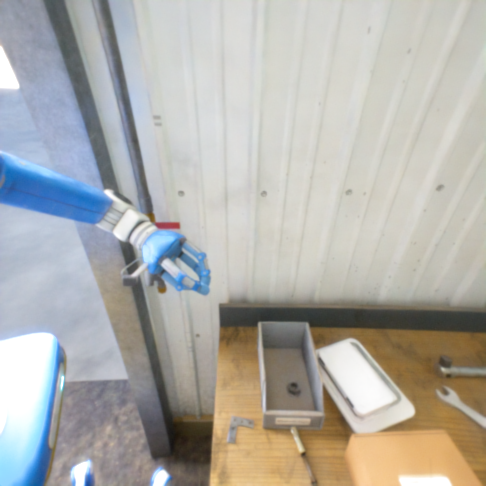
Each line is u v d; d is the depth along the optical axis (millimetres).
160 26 645
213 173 817
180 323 1166
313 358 853
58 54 586
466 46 672
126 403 1751
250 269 986
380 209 881
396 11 636
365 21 642
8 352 642
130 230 630
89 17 641
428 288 1054
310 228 917
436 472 663
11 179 446
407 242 924
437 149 786
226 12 631
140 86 704
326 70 682
